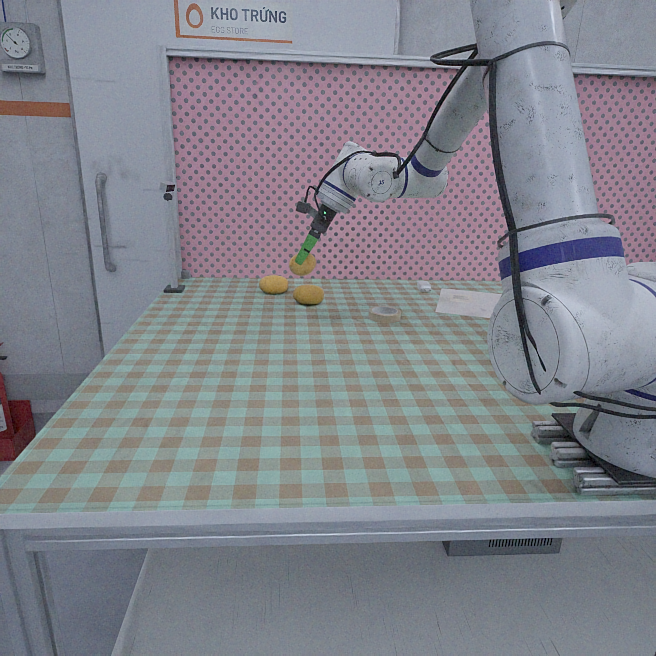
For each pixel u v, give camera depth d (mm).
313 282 1881
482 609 1354
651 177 1895
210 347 1254
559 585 1436
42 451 817
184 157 1763
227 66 1679
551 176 662
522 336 658
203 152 1762
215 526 722
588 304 623
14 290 2279
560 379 613
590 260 628
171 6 1929
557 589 1423
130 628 1271
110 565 1755
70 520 691
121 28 1936
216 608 1333
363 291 1783
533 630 1299
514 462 827
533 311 645
